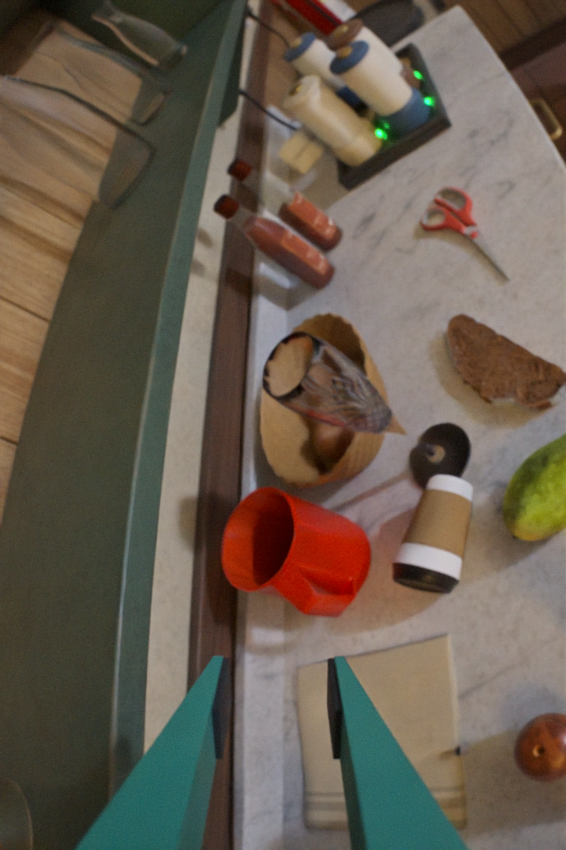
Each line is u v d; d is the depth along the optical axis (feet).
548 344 1.892
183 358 2.601
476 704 1.585
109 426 1.298
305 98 2.631
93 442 1.333
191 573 2.211
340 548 1.965
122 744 0.881
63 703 1.024
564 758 1.203
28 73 2.385
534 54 6.740
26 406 1.893
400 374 2.343
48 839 0.898
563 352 1.838
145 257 1.564
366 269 2.745
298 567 1.833
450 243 2.408
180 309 1.394
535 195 2.152
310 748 1.908
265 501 2.097
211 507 2.324
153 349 1.288
